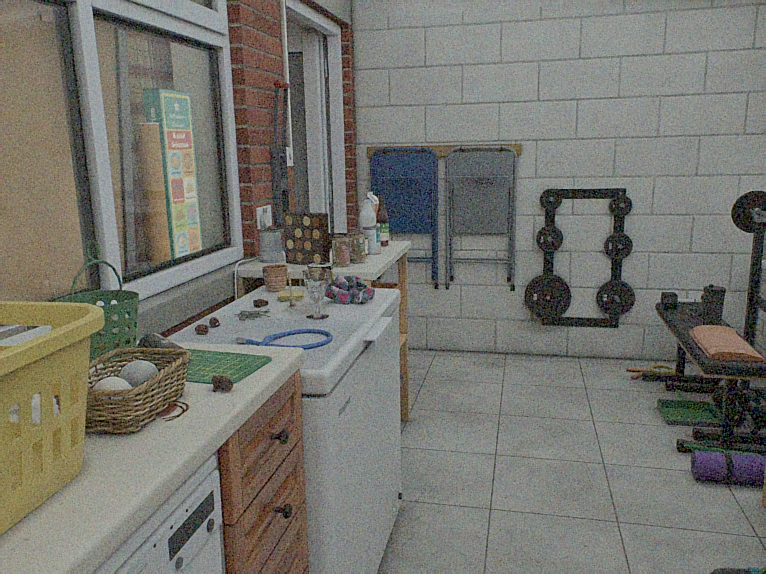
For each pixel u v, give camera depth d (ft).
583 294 13.643
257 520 4.211
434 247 13.991
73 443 3.189
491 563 7.191
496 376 12.859
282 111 9.833
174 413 3.700
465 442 10.061
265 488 4.262
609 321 13.628
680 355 12.251
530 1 12.735
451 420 10.863
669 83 12.527
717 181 12.702
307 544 5.140
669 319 11.330
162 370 3.615
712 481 8.841
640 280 13.356
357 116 13.853
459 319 14.296
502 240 13.757
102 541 2.572
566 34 12.716
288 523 4.706
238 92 8.531
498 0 12.847
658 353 13.577
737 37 12.155
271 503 4.426
